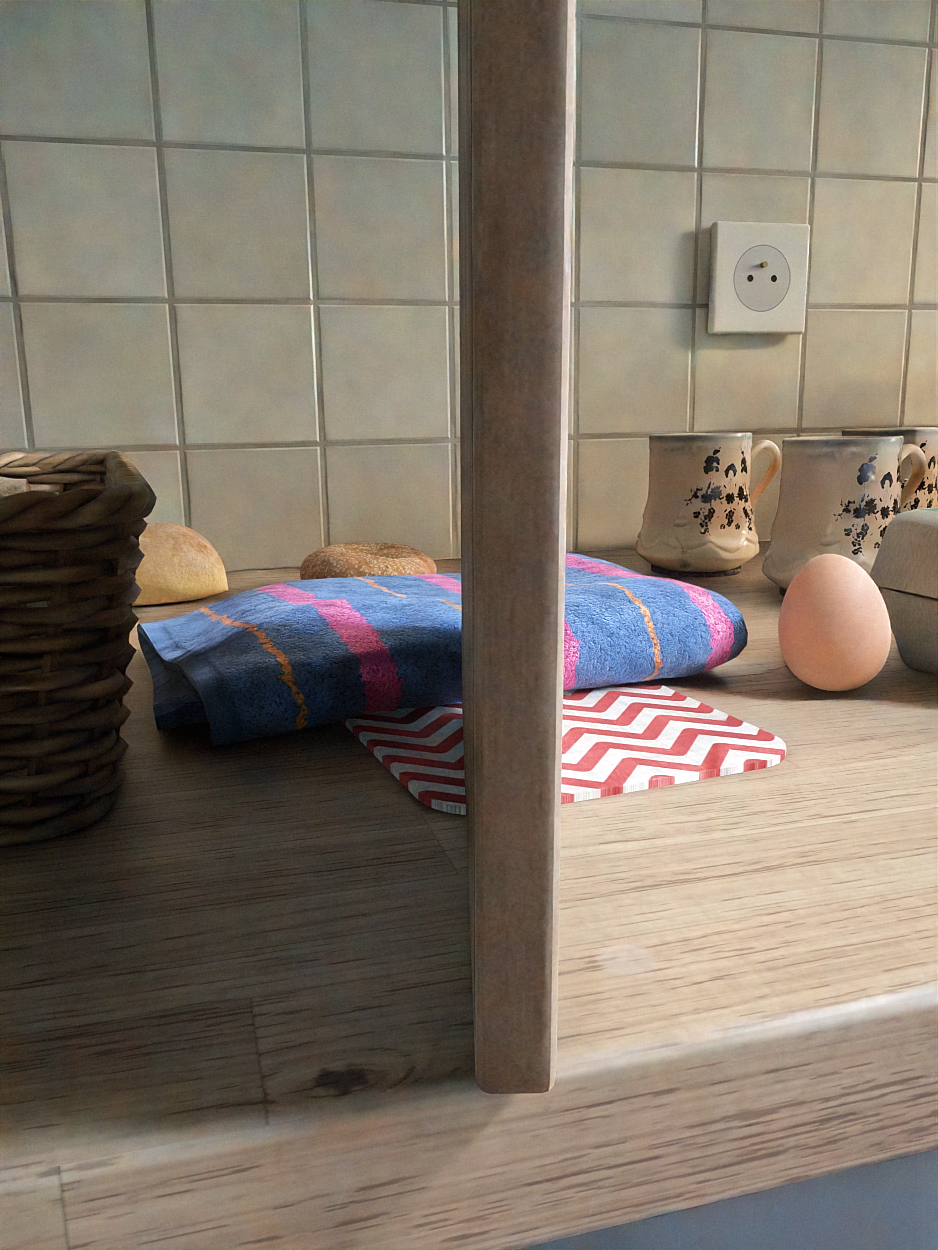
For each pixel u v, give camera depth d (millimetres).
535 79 140
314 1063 193
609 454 823
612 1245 248
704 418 839
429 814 307
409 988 217
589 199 776
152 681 460
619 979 219
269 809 313
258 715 362
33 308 691
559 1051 195
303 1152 180
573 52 140
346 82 713
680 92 777
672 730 373
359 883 264
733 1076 202
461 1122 187
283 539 768
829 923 240
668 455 690
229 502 752
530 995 173
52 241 686
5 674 271
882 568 454
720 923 241
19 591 265
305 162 717
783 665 470
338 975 222
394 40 716
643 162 781
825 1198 263
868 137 825
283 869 273
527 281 146
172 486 739
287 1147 179
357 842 289
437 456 786
